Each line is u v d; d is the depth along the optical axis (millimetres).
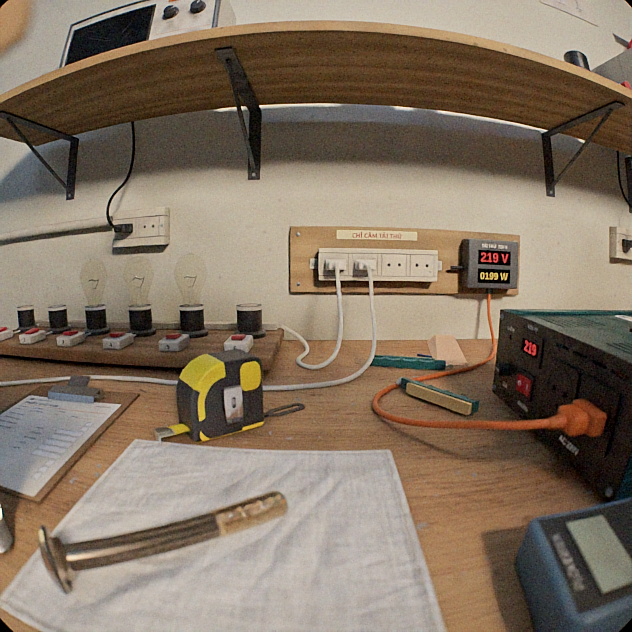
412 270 695
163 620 136
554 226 717
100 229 732
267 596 164
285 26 384
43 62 658
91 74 416
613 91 384
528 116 601
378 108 689
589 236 718
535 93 488
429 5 640
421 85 545
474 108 617
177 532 184
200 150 706
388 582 174
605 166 688
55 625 108
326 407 433
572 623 91
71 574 135
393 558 194
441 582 170
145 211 696
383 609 154
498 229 722
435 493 261
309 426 385
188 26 456
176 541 181
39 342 563
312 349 685
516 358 379
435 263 694
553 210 712
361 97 622
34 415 344
